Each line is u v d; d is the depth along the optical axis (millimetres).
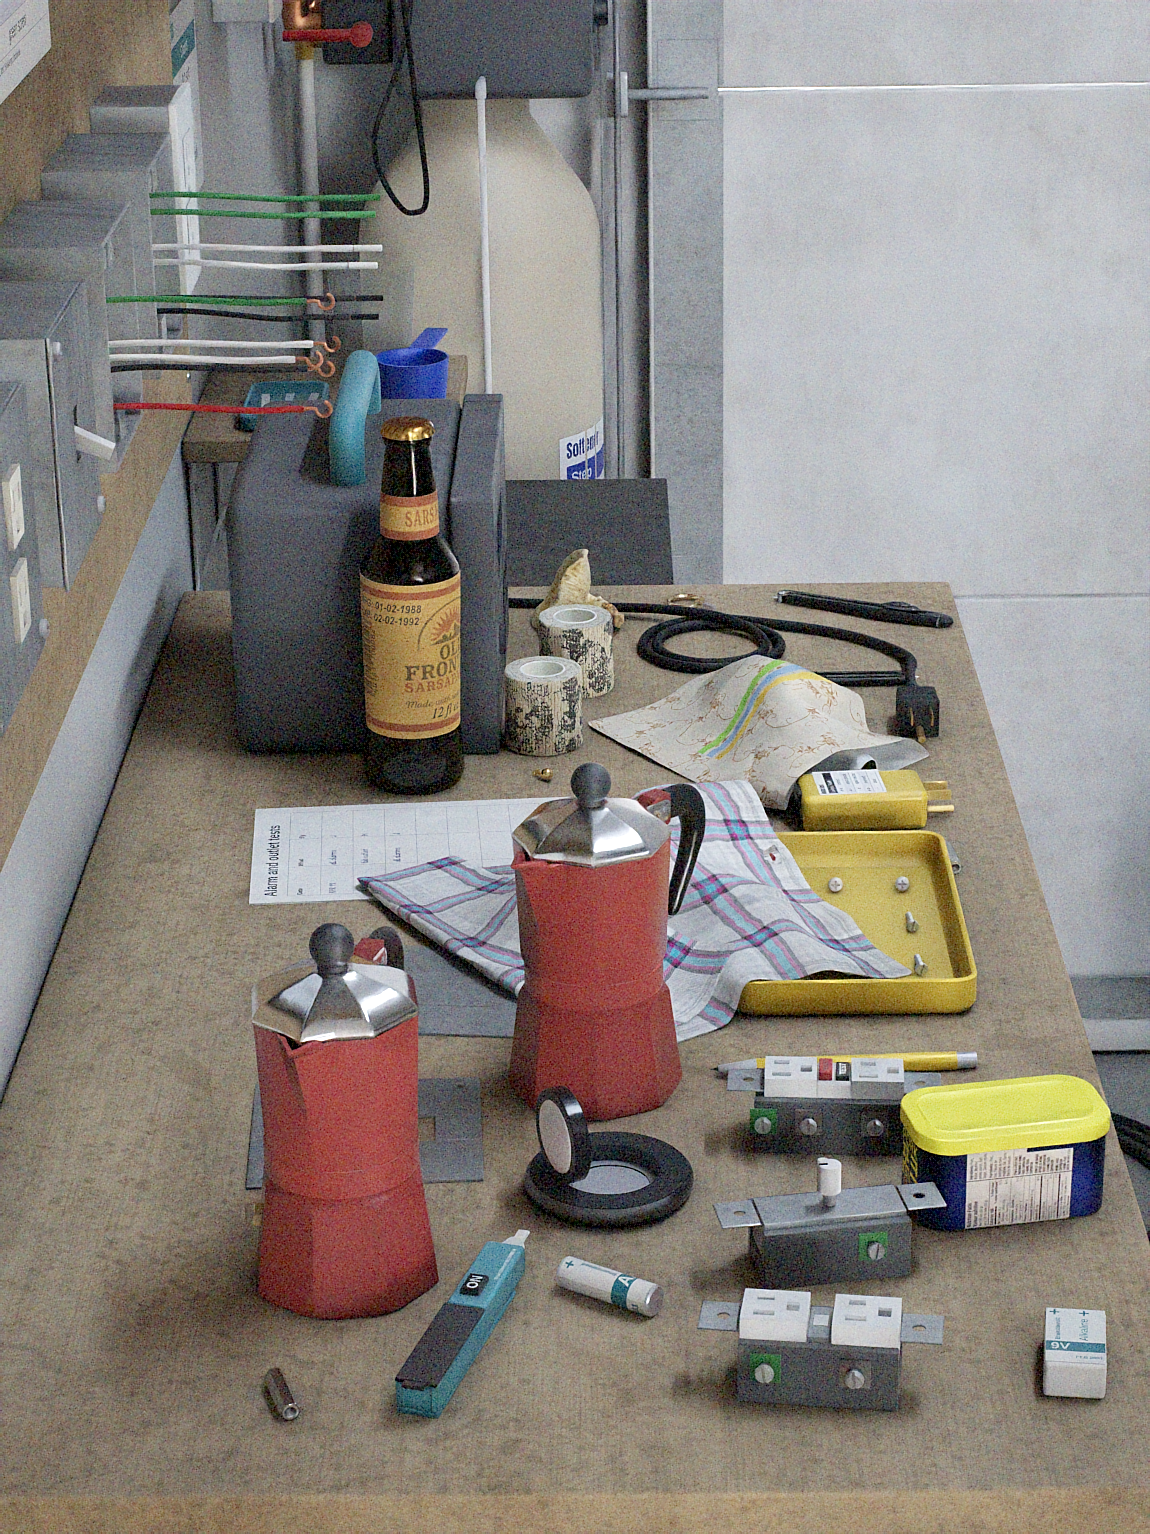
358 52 2972
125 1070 1694
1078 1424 1381
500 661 2127
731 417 3377
